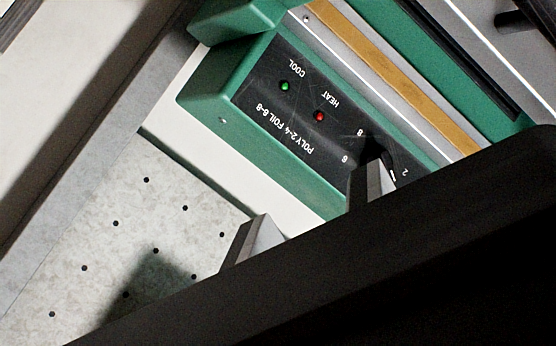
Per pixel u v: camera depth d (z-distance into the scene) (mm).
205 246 687
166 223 669
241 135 468
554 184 80
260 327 87
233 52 448
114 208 647
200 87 458
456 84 490
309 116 444
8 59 630
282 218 753
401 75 444
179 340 95
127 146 649
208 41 489
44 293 627
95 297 646
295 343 83
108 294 650
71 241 633
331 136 451
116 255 651
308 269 93
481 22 324
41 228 603
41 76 642
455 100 490
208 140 713
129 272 657
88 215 638
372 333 78
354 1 452
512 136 96
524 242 76
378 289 81
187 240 679
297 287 90
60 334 635
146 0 677
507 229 78
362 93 454
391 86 443
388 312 80
